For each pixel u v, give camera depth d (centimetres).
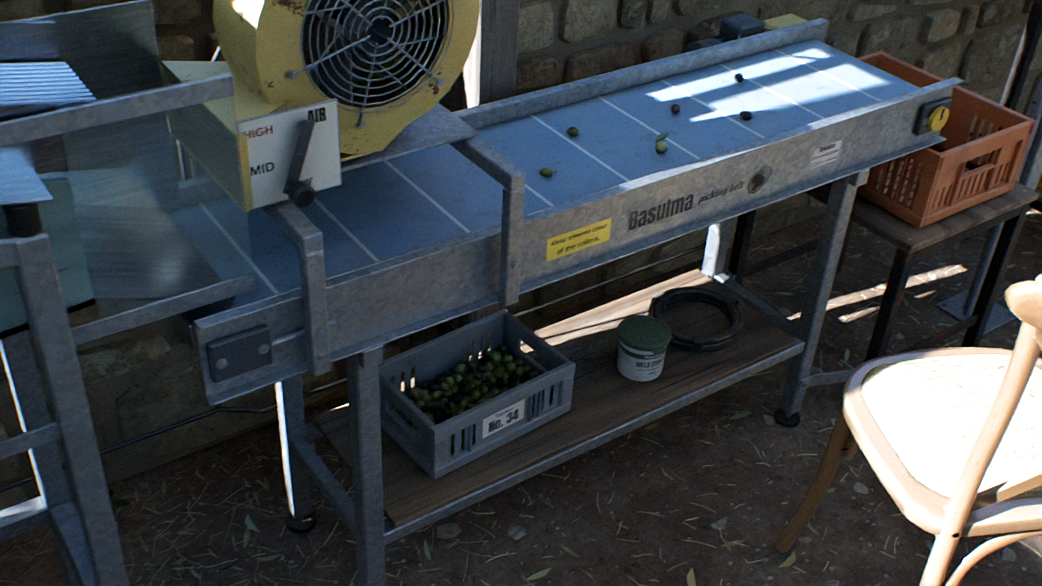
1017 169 228.3
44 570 195.7
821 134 189.4
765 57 215.7
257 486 214.7
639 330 207.3
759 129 189.9
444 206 164.0
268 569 198.3
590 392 205.4
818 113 196.2
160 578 195.5
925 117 203.5
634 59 237.8
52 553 198.8
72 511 173.3
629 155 179.9
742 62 213.2
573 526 209.9
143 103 118.4
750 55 216.2
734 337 218.8
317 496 213.4
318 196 164.6
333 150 138.1
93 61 139.8
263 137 131.4
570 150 180.4
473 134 155.4
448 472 184.8
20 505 173.8
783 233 300.7
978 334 253.5
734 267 258.6
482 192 167.9
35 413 163.8
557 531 208.7
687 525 211.5
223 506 209.9
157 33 174.1
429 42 155.4
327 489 183.8
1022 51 272.0
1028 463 161.5
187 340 137.3
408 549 203.6
